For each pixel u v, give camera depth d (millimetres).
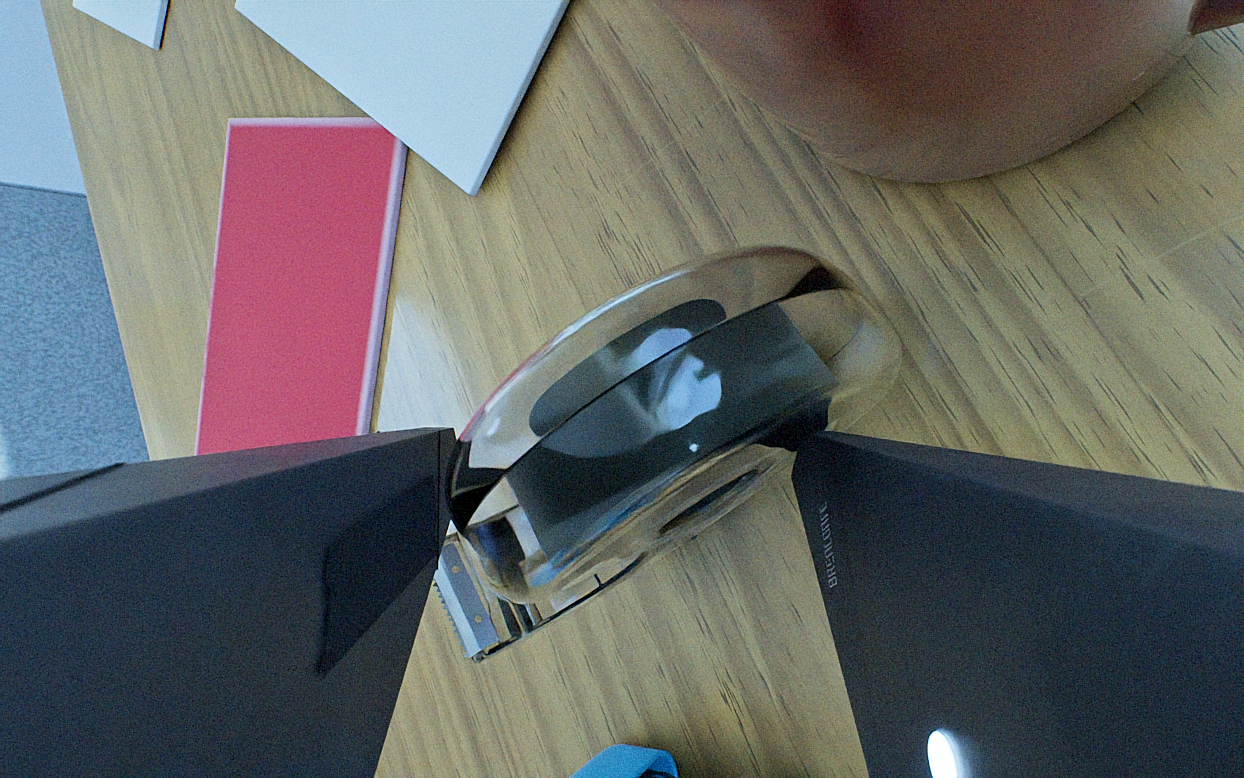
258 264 249
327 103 229
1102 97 89
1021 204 113
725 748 145
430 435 92
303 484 57
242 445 257
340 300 220
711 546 147
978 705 50
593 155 164
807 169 134
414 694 204
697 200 148
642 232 156
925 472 60
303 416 233
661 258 153
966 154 98
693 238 149
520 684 179
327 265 224
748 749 142
